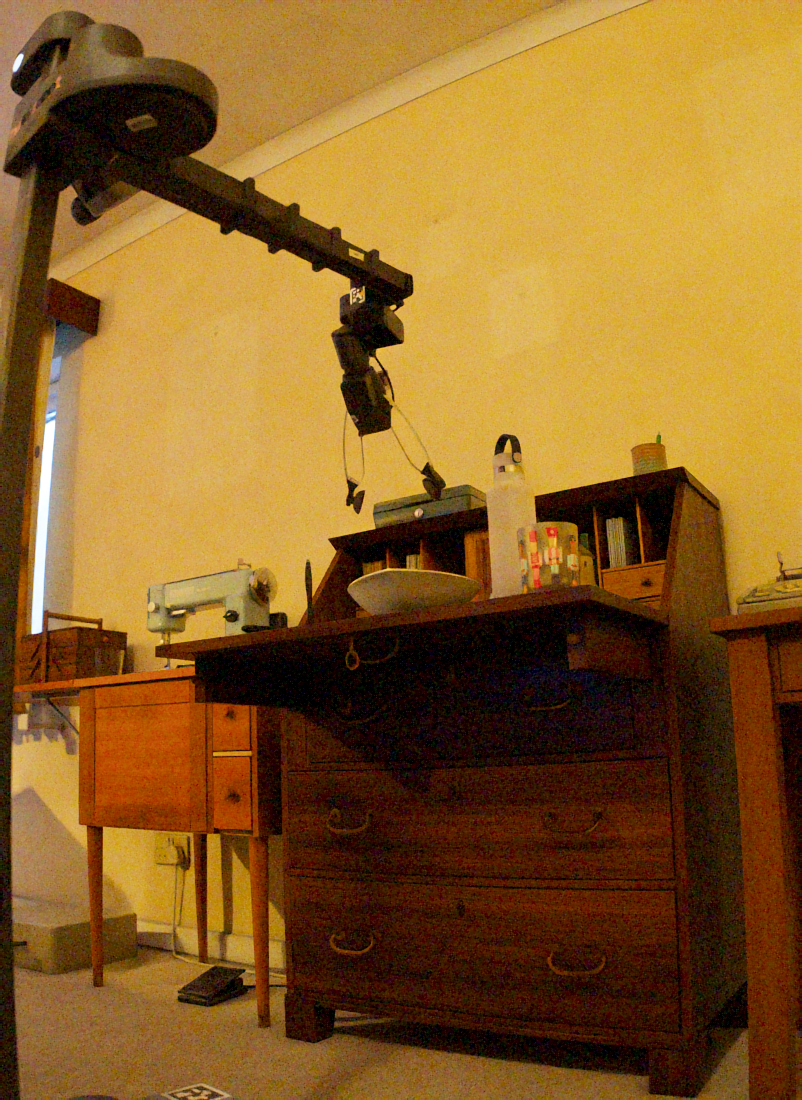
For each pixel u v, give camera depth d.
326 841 1.649
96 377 3.120
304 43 2.323
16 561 0.808
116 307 3.135
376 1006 1.527
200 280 2.884
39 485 3.036
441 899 1.494
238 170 2.849
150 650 2.693
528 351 2.130
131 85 0.824
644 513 1.702
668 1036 1.238
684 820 1.296
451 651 1.580
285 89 2.508
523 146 2.245
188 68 0.846
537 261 2.159
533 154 2.223
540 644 1.480
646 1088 1.253
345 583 1.994
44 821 2.864
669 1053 1.227
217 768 1.840
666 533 1.814
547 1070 1.379
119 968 2.188
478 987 1.424
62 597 3.000
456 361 2.243
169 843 2.500
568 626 1.170
